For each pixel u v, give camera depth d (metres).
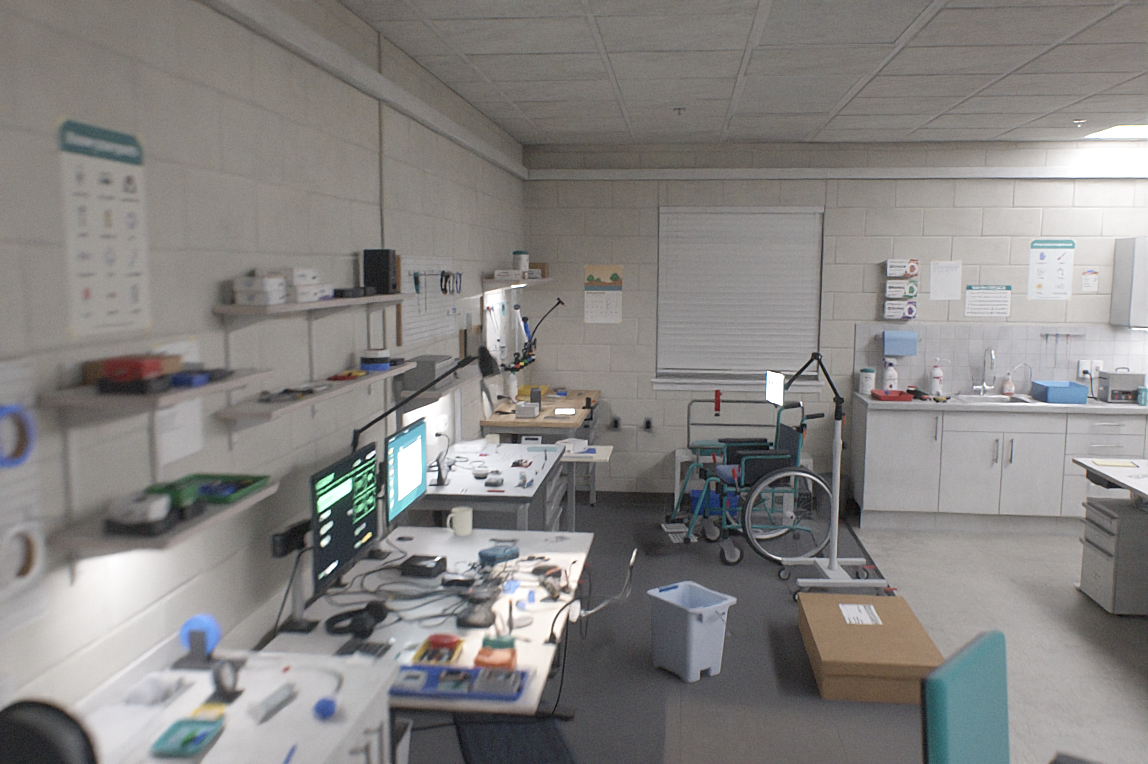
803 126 6.341
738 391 7.435
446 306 4.985
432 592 3.214
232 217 2.655
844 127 6.375
